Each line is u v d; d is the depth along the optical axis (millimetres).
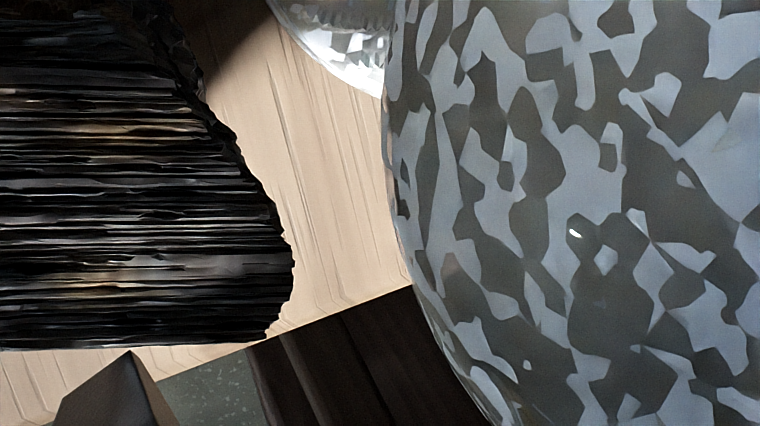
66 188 164
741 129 121
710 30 123
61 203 164
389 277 237
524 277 133
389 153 152
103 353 229
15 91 160
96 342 168
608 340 129
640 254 126
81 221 165
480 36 137
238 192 170
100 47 164
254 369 1254
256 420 1450
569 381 134
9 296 163
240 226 170
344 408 1011
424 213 144
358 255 234
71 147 163
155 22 190
